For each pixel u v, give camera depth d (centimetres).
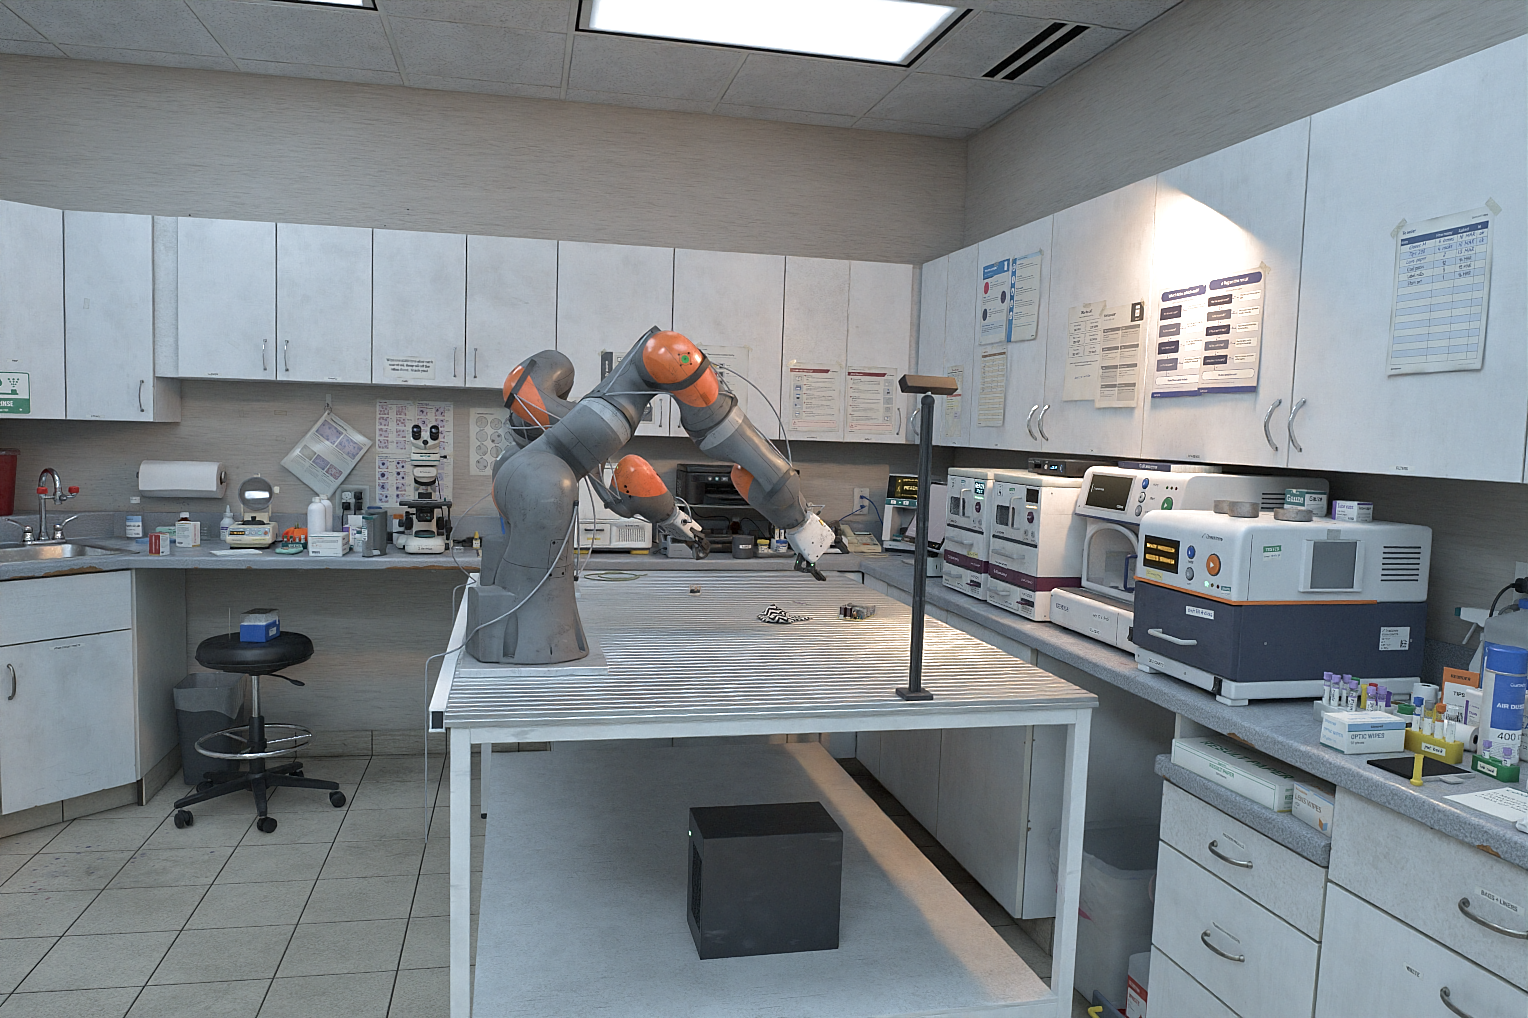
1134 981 239.5
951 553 348.1
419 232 402.3
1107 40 351.0
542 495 223.9
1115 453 296.7
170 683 407.0
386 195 428.7
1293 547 204.9
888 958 242.2
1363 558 207.3
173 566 365.6
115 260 380.5
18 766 338.6
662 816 326.1
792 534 267.2
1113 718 290.2
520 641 226.5
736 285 430.2
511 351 413.6
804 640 270.8
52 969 265.7
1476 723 185.0
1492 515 216.0
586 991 223.6
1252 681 205.8
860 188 470.8
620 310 421.2
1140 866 290.7
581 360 419.7
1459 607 213.1
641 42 368.7
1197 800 212.1
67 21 359.3
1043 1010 226.6
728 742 417.1
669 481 464.2
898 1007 221.4
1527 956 140.6
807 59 381.7
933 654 259.0
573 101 440.6
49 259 372.8
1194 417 261.7
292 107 418.2
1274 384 233.5
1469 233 184.3
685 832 313.9
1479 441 182.2
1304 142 224.7
